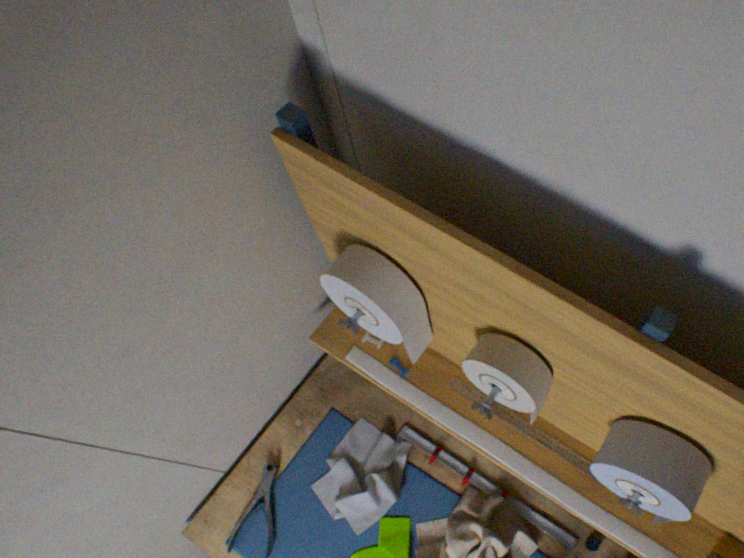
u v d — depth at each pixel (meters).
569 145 0.488
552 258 0.674
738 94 0.356
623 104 0.416
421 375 0.934
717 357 0.641
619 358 0.539
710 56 0.347
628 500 0.644
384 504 1.009
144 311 0.610
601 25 0.372
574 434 0.882
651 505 0.667
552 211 0.589
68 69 0.407
